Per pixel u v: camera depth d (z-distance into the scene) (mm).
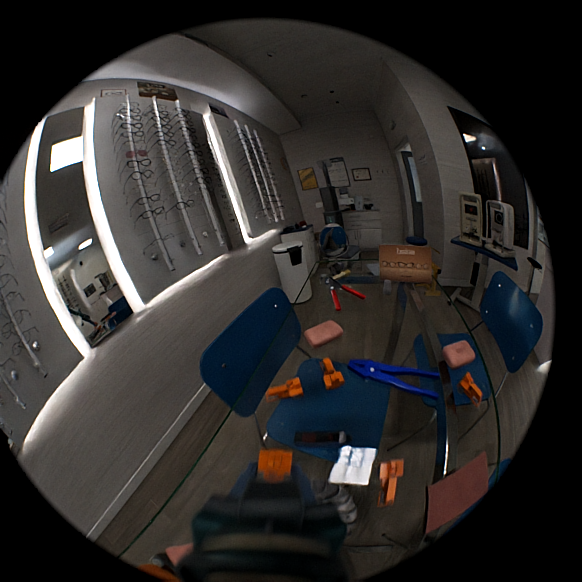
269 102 1213
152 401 822
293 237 2288
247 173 1492
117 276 679
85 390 465
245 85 757
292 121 1879
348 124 1728
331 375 289
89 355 526
